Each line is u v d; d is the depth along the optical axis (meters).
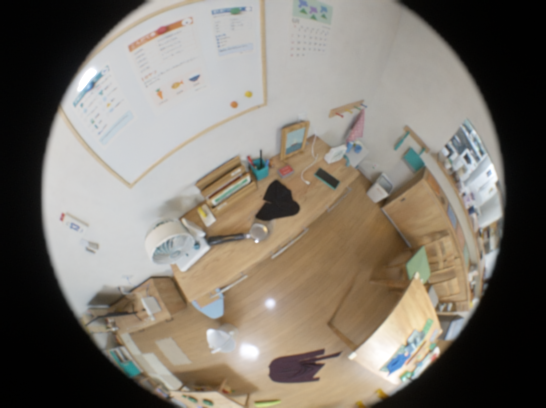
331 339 0.944
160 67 0.176
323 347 0.900
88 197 0.203
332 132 1.124
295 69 0.435
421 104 0.632
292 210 0.707
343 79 0.624
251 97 0.443
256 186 0.732
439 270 0.669
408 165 1.096
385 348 0.379
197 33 0.156
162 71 0.189
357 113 1.135
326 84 0.599
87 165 0.161
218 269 0.587
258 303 1.179
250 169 0.816
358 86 0.763
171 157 0.423
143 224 0.513
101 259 0.347
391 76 0.714
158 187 0.463
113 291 0.544
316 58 0.419
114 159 0.242
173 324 0.954
